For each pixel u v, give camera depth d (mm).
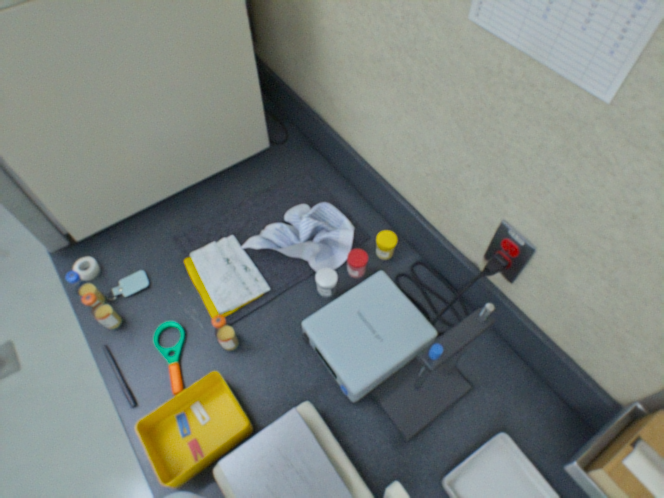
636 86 468
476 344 892
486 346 889
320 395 842
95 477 1585
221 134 1031
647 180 508
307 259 978
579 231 624
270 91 1263
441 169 814
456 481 759
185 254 1012
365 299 872
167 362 882
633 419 714
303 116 1160
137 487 1566
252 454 688
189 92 906
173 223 1065
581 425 808
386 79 816
